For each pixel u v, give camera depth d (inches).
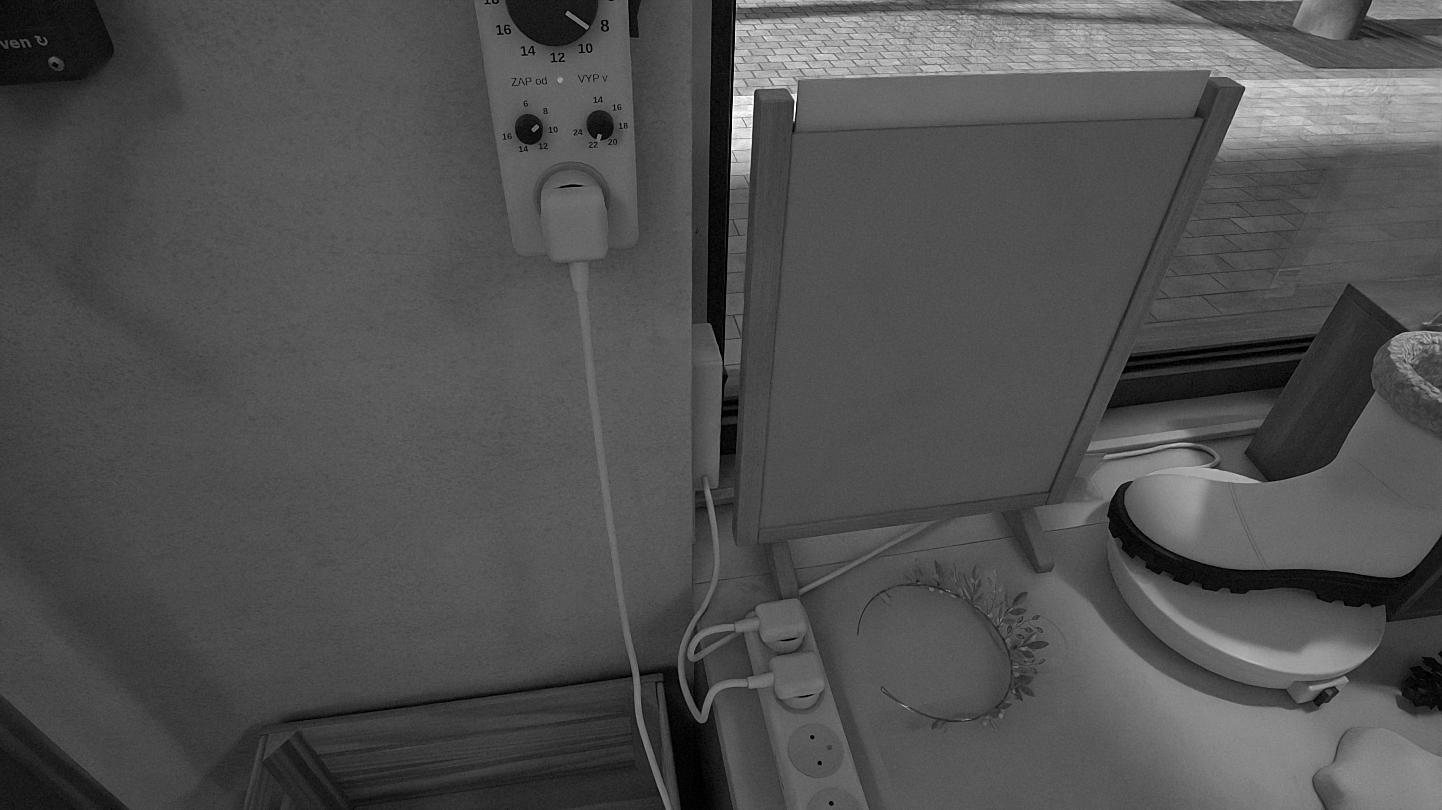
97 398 20.22
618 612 30.62
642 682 32.03
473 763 34.44
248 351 20.22
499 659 31.18
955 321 24.95
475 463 24.23
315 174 17.66
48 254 17.57
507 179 16.93
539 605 29.40
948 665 27.88
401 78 16.71
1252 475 35.40
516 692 32.96
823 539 32.10
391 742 31.79
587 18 14.78
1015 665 27.33
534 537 26.91
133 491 22.41
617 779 36.38
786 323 23.80
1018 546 32.03
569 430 24.09
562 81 15.74
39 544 23.00
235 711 30.22
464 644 30.11
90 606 25.07
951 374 26.45
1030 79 20.33
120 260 18.01
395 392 21.95
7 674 26.44
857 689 27.12
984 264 23.69
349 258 19.13
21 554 23.11
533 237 17.88
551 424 23.79
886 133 20.36
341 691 30.63
